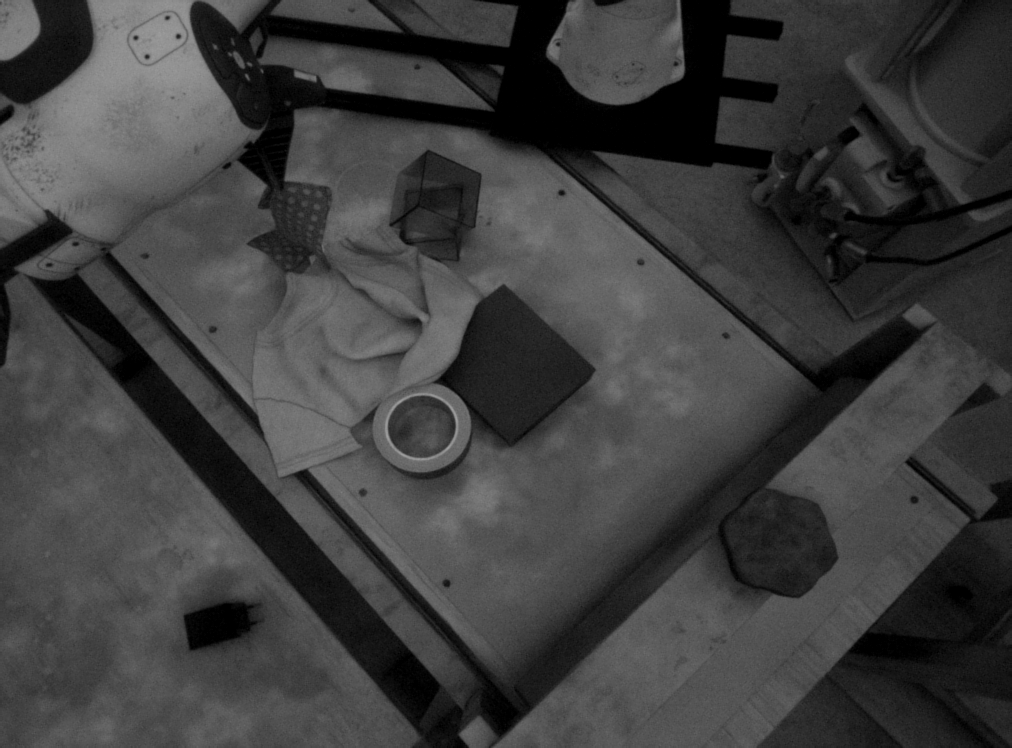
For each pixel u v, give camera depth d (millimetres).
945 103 1354
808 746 1527
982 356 708
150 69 378
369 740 824
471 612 829
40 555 885
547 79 1021
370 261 957
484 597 834
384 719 831
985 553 1357
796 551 608
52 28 372
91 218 418
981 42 1241
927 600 1297
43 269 435
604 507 866
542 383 879
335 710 834
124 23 382
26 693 838
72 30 376
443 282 925
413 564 847
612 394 908
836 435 684
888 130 1441
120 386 953
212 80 383
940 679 912
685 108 1007
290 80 668
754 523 616
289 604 869
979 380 701
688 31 1047
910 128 1416
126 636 857
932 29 1490
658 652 625
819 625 828
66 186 403
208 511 902
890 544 854
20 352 965
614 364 920
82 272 970
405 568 845
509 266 962
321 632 859
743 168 1954
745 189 1935
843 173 1530
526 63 1029
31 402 944
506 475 877
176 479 914
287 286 909
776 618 828
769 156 995
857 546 853
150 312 949
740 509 622
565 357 889
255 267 960
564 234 976
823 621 829
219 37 396
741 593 640
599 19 900
